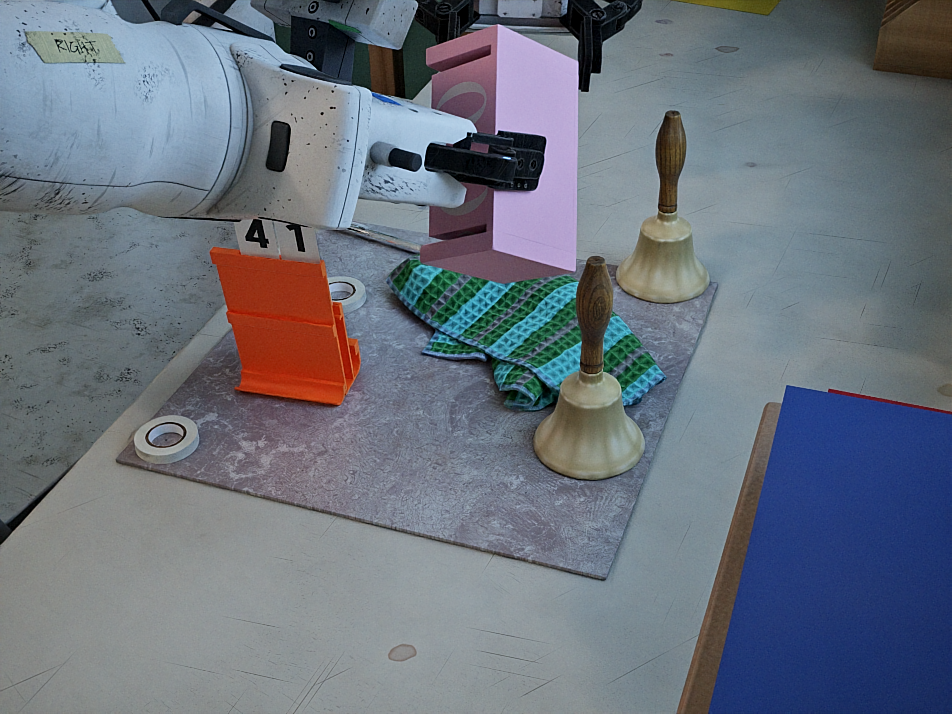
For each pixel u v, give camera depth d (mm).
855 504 256
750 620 232
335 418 977
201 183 556
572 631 804
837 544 247
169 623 816
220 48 558
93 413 1115
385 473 924
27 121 480
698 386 1006
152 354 1185
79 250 1339
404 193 641
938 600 235
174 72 535
